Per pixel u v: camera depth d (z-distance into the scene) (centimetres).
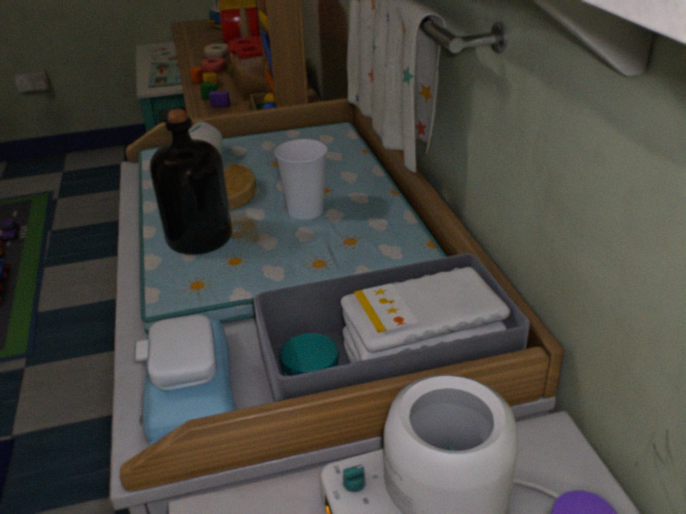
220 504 70.9
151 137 139.1
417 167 122.9
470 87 94.5
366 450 78.1
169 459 71.2
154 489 73.1
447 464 58.0
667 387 63.0
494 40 82.5
